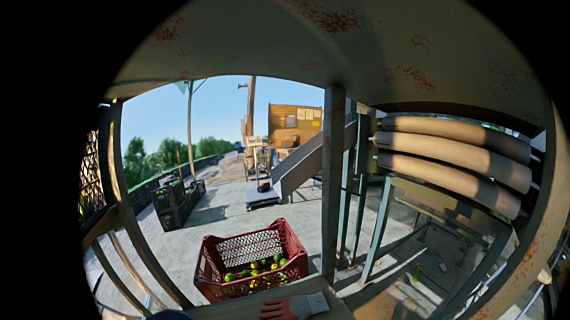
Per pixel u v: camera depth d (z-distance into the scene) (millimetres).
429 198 416
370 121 434
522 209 113
